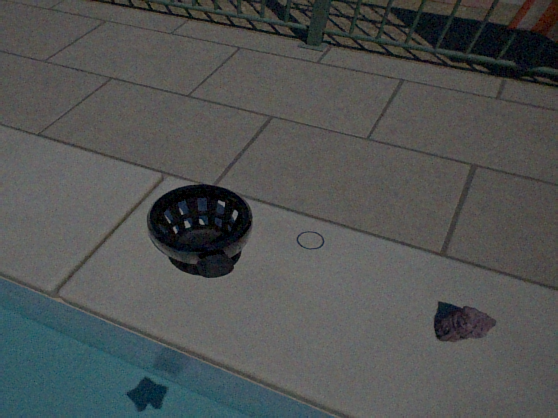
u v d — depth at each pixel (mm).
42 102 1572
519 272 1080
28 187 630
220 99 1559
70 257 550
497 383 440
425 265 531
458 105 1507
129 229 576
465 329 451
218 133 1443
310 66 1682
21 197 617
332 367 454
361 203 1234
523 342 467
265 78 1637
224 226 532
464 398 432
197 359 502
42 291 537
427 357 459
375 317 489
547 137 1393
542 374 445
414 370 451
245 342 474
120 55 1763
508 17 1889
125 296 513
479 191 1253
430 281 517
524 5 1350
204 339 477
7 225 586
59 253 554
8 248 561
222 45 1795
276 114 1497
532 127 1425
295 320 489
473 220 1187
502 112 1478
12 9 2043
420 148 1373
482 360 456
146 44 1813
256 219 582
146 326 489
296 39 1813
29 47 1821
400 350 464
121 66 1711
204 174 1323
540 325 479
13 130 713
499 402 429
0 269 543
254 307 500
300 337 476
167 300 508
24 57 1773
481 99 1526
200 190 495
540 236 1148
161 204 480
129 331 527
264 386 480
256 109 1518
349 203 1235
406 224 1183
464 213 1203
